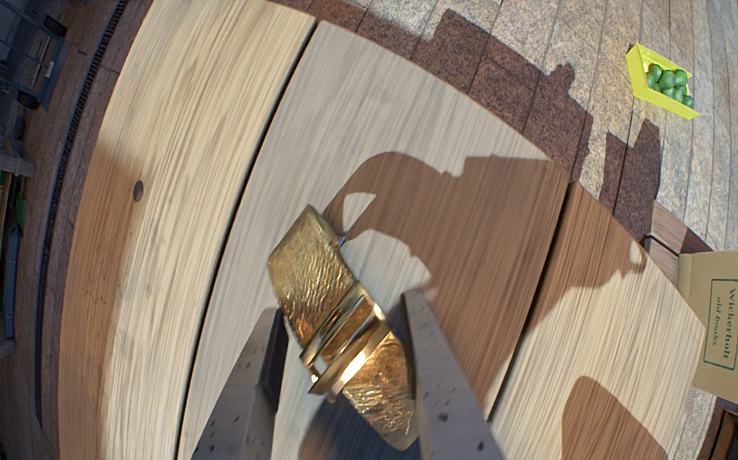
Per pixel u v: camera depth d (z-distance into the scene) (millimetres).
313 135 197
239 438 80
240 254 198
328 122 197
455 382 94
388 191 199
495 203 200
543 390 204
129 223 196
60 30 793
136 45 190
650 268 203
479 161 199
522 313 202
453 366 99
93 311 197
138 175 195
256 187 197
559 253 202
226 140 196
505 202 200
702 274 431
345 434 203
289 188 198
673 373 207
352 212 199
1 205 653
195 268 198
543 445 205
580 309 203
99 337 198
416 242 200
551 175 200
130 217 196
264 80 195
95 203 194
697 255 448
